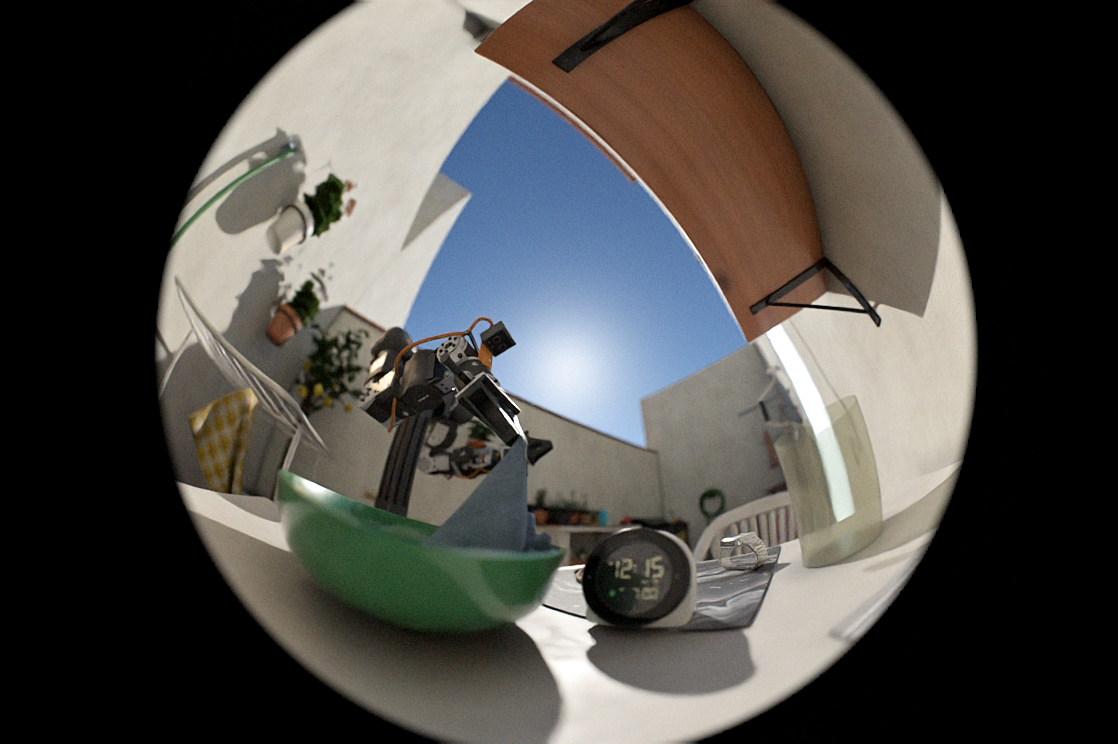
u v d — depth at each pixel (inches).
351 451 48.47
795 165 7.15
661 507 131.94
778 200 9.16
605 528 71.65
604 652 2.86
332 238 35.37
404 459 19.70
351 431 51.02
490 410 10.75
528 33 4.17
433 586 2.45
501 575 3.22
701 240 12.13
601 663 2.34
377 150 29.40
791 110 4.20
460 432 76.76
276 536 2.65
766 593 3.59
